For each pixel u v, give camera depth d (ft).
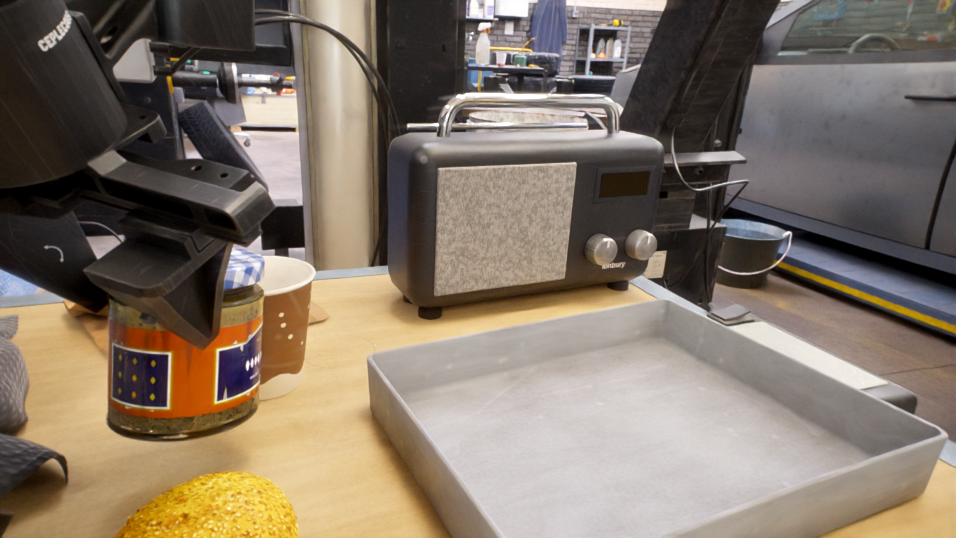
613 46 26.133
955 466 1.290
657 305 1.673
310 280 1.326
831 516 1.057
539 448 1.219
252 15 0.919
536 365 1.521
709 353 1.574
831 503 1.041
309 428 1.269
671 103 3.796
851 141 8.658
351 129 3.356
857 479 1.053
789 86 9.516
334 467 1.159
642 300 2.018
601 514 1.061
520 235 1.773
